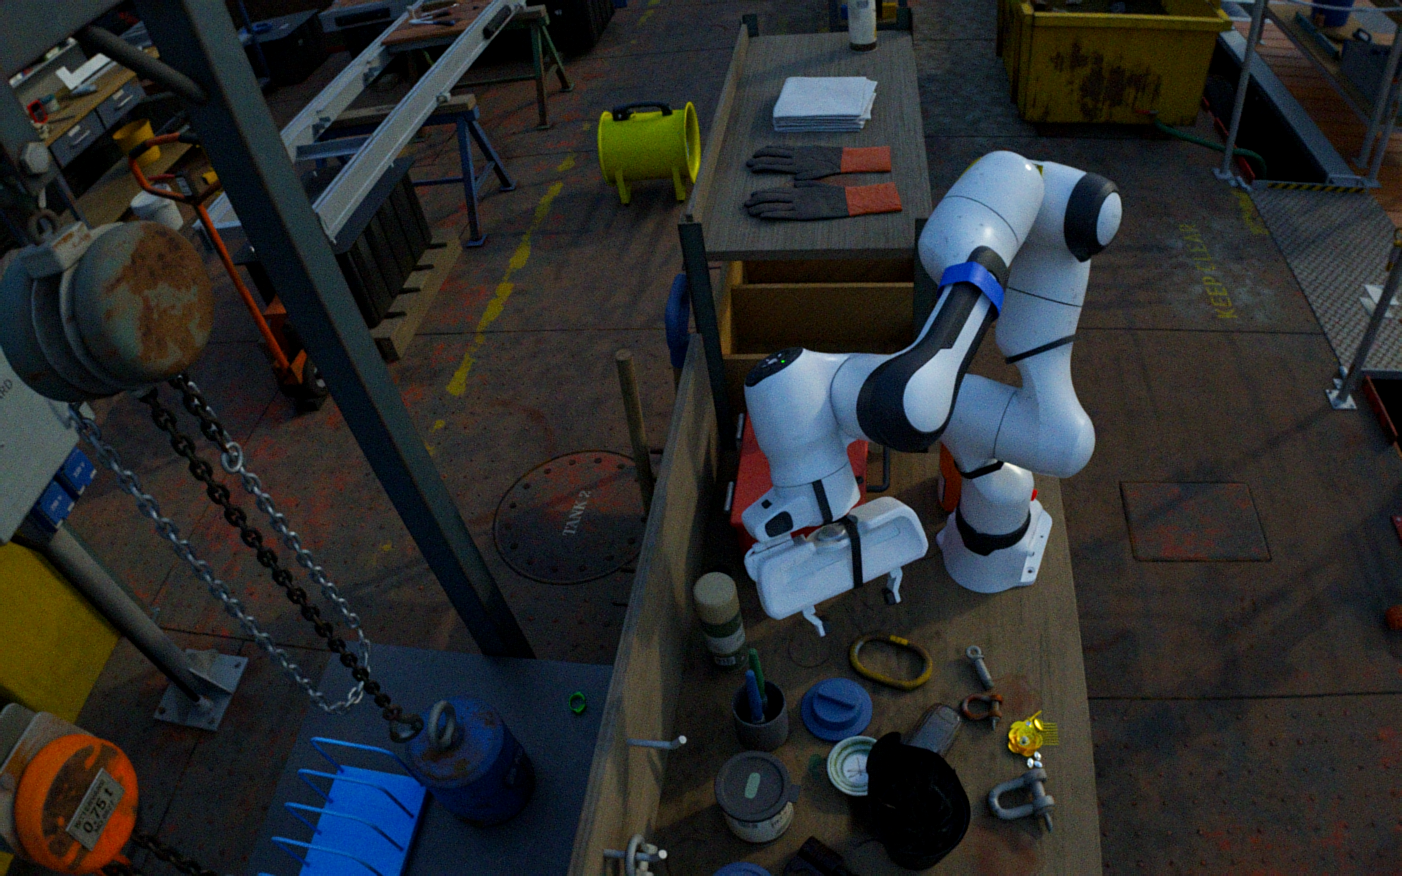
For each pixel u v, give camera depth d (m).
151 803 2.285
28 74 4.329
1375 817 1.784
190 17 0.742
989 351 3.116
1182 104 3.792
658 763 1.281
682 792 1.296
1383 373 2.723
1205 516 2.484
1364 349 2.521
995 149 4.086
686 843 1.239
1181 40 3.518
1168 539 2.452
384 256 3.550
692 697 1.407
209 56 0.774
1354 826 1.783
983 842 1.173
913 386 0.878
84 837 0.596
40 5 0.575
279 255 0.951
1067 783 1.210
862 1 1.894
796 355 0.936
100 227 0.663
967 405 1.246
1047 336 1.173
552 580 2.684
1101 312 3.181
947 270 0.952
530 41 5.491
